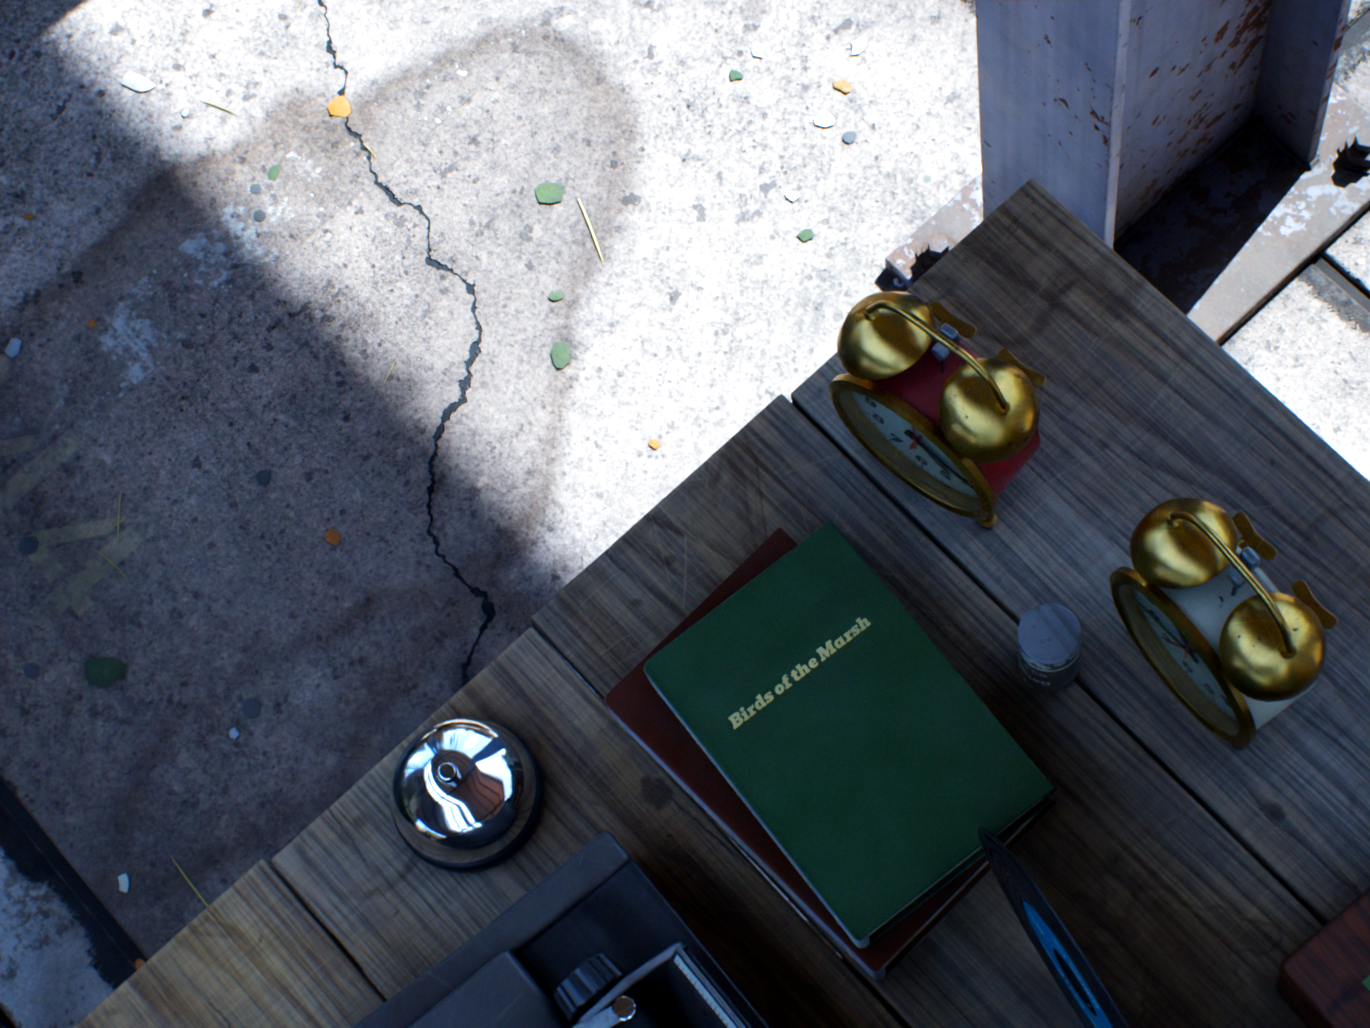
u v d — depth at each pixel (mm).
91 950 2221
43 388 2400
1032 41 1859
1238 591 1292
